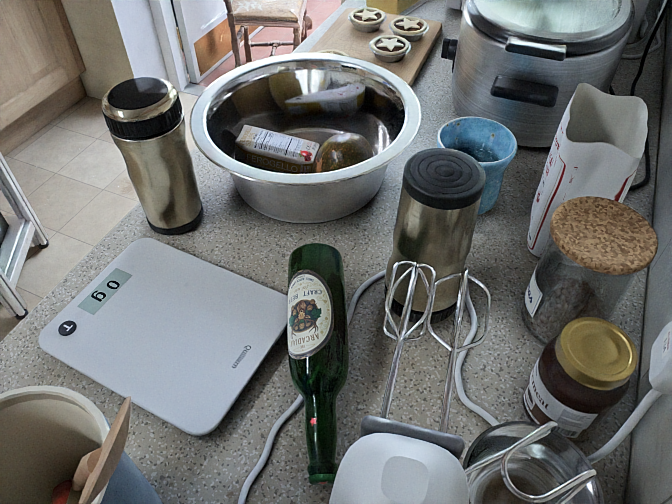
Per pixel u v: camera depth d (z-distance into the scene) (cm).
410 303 41.0
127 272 59.7
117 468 33.0
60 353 52.8
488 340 55.2
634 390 51.2
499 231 65.5
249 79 72.6
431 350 54.6
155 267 60.1
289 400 51.1
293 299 51.7
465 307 58.1
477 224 66.4
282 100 76.6
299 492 45.4
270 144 69.9
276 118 77.6
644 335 55.5
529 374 52.5
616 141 60.2
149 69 240.0
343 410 50.4
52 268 183.0
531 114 70.2
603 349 42.3
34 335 56.4
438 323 56.7
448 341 55.2
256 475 46.1
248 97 73.5
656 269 59.0
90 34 226.1
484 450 43.8
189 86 258.5
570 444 40.3
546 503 42.0
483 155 68.1
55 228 195.9
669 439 40.4
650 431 44.9
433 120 81.2
